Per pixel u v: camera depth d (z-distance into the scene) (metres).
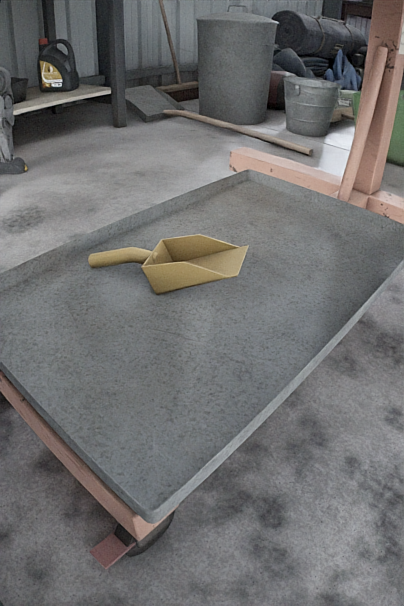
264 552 0.472
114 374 0.498
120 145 1.737
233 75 1.884
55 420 0.407
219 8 2.964
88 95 1.815
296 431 0.621
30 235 1.094
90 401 0.464
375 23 0.752
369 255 0.732
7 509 0.503
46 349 0.528
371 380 0.703
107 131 1.931
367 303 0.582
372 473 0.558
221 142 1.784
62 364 0.508
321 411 0.651
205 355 0.527
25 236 1.090
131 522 0.369
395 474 0.554
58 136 1.885
